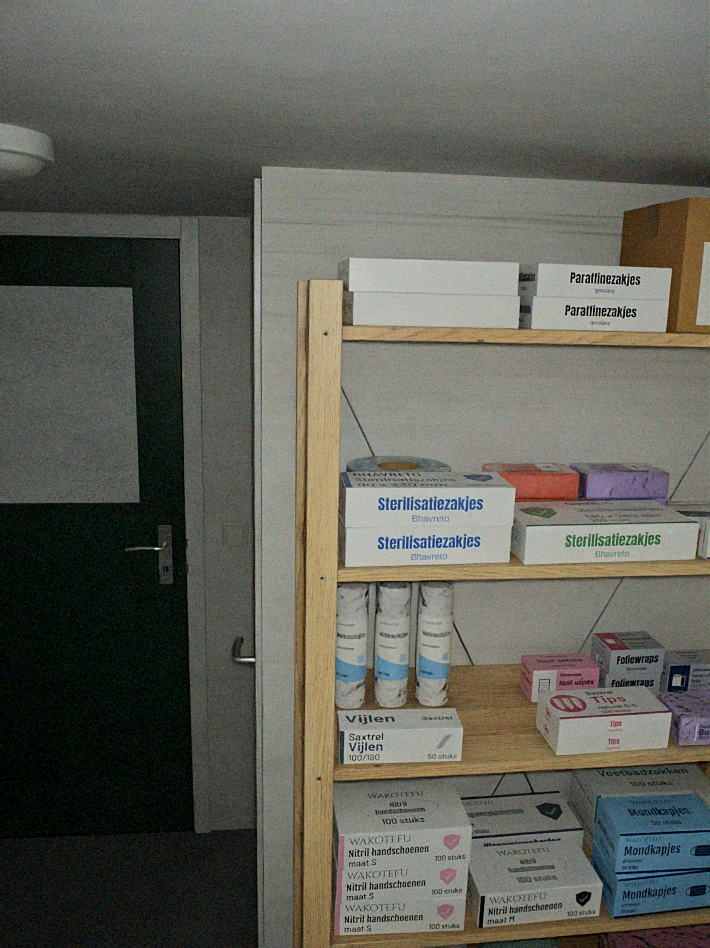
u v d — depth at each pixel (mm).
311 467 1128
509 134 1035
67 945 2328
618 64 701
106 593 2616
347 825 1307
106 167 1414
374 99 862
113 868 2652
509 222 1440
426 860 1314
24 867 2640
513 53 679
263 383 1454
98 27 632
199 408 2508
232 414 2538
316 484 1134
